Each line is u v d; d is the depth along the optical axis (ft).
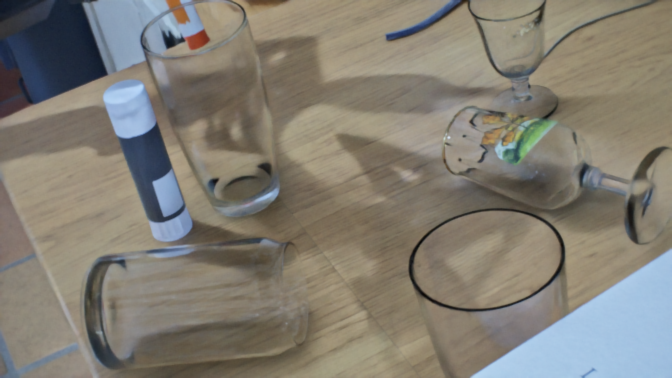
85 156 3.713
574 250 3.000
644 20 3.689
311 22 4.050
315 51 3.911
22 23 2.635
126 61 7.571
